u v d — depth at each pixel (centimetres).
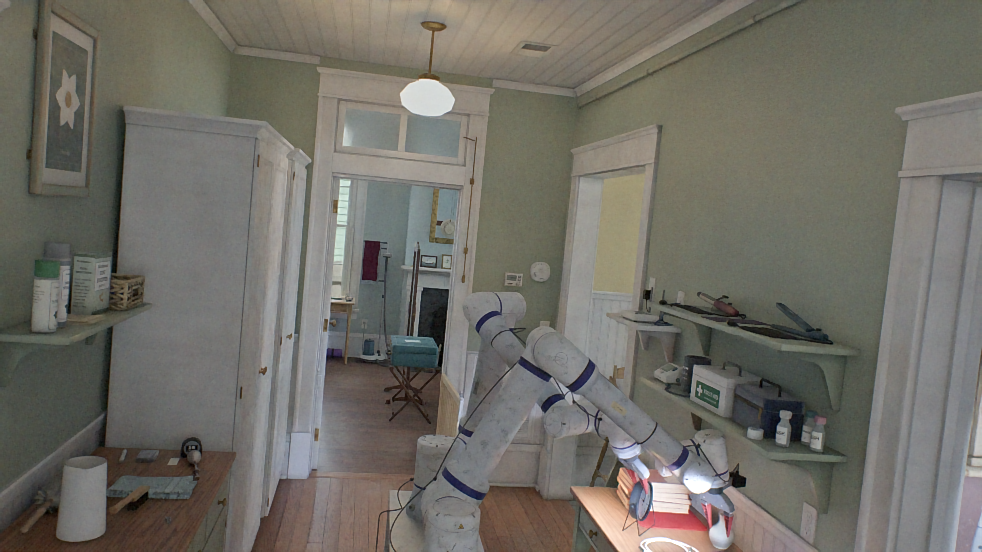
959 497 199.3
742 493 272.5
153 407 298.5
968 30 187.6
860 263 220.0
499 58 460.8
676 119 360.8
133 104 304.8
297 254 494.2
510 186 535.3
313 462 543.2
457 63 487.2
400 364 685.9
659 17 344.7
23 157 212.1
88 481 209.3
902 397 196.5
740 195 293.2
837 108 237.0
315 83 508.5
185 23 375.9
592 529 291.2
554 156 538.8
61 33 227.6
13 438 221.0
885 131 214.2
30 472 231.1
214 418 302.6
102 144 273.3
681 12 334.1
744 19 302.2
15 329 209.1
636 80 420.5
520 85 528.7
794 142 259.2
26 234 217.9
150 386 297.7
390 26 407.9
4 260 205.9
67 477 209.4
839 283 228.7
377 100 513.4
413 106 390.1
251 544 386.6
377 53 480.2
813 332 229.4
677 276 344.7
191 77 396.9
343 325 973.8
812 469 223.5
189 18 383.0
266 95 504.0
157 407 298.7
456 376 537.8
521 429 550.0
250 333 320.8
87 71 250.3
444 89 390.8
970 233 192.1
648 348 371.4
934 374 194.7
